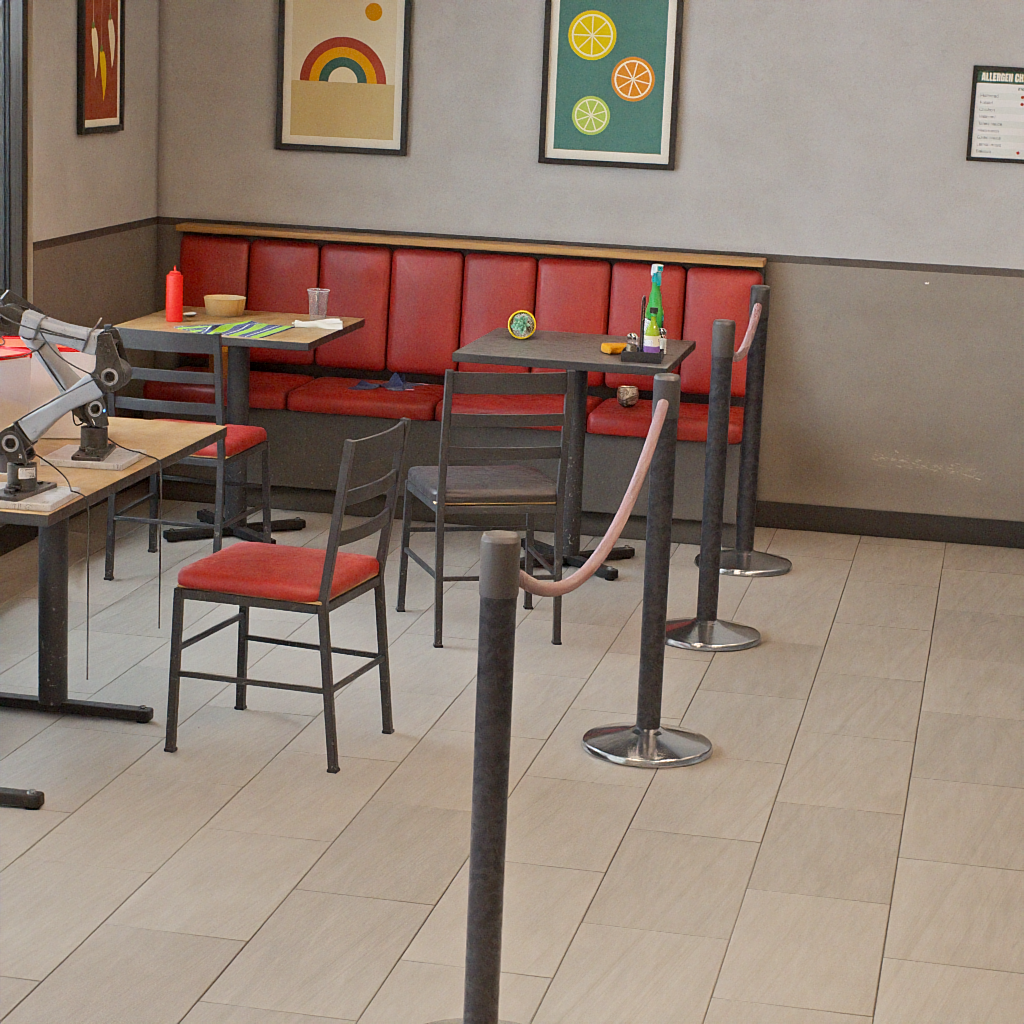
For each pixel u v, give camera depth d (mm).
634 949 4833
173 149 9115
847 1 8507
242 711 6336
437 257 8889
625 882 5206
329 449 8732
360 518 8785
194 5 8991
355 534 5837
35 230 8040
